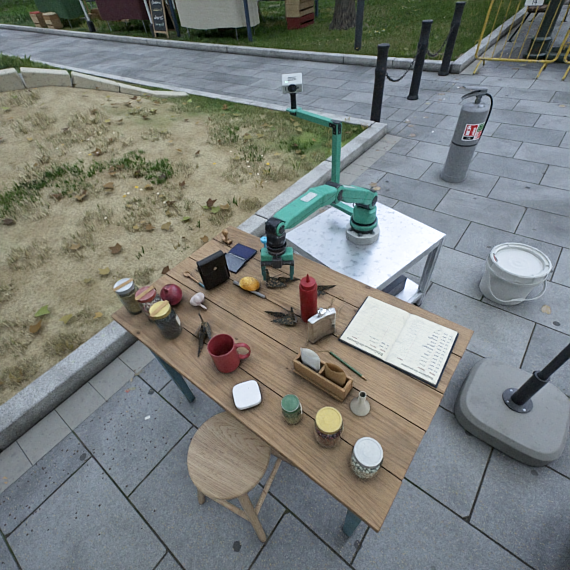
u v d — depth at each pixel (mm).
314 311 1073
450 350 991
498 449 1457
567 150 3168
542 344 1803
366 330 1059
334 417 783
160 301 1067
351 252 1624
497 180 2935
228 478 1081
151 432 1659
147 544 1348
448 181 2983
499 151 3278
